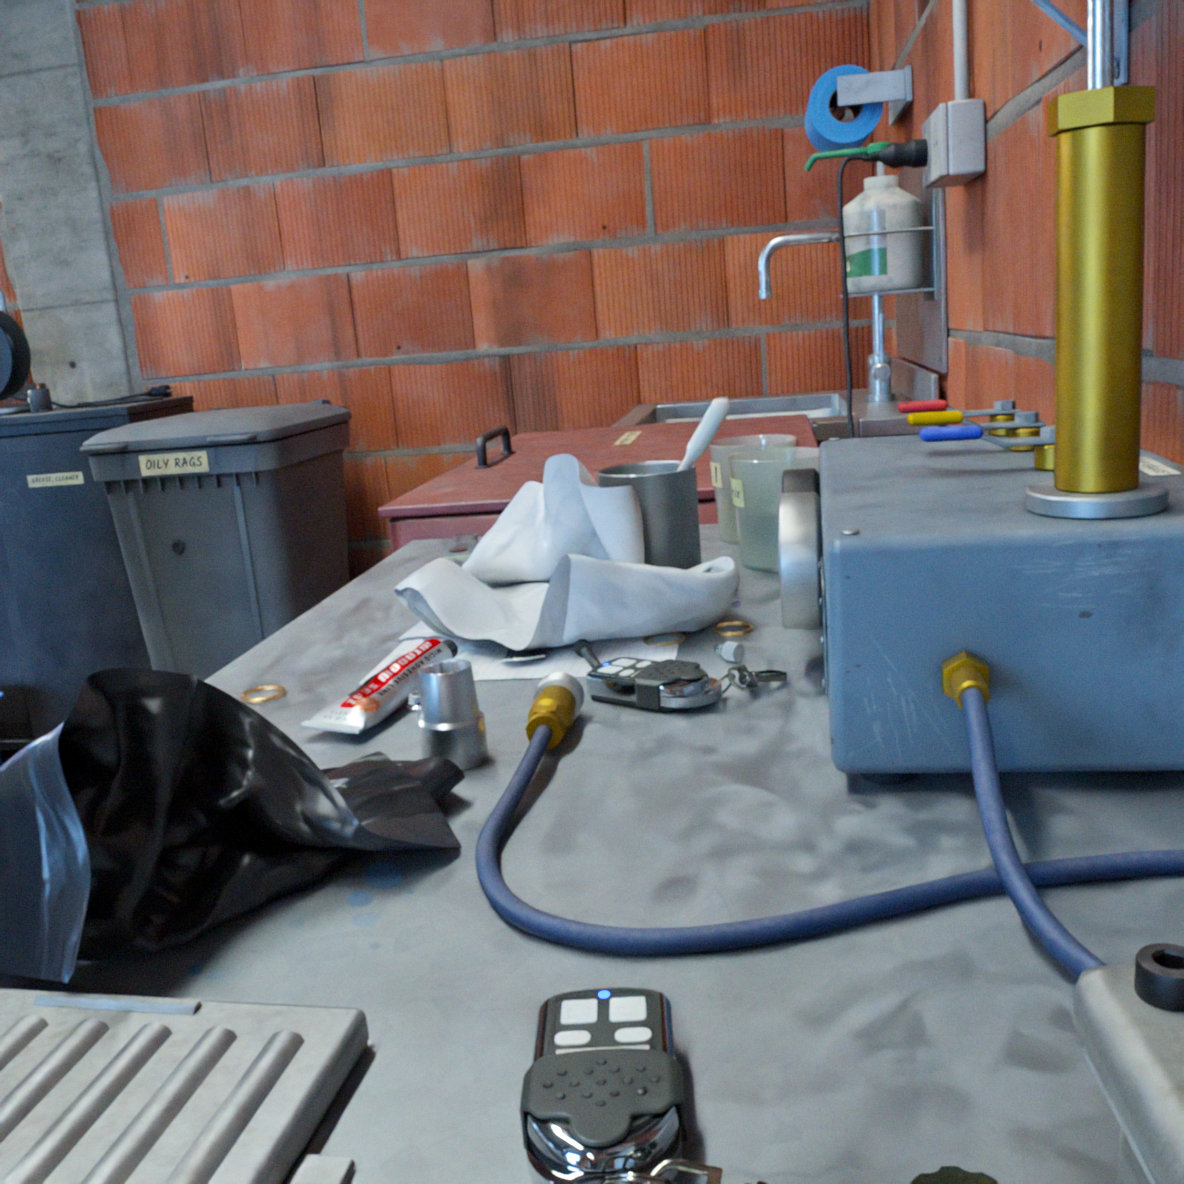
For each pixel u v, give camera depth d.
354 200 2.973
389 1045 0.315
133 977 0.360
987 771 0.365
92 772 0.362
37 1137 0.269
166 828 0.374
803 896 0.376
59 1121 0.270
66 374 3.198
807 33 2.706
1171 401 0.776
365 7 2.846
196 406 3.184
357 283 3.027
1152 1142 0.124
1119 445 0.419
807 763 0.484
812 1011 0.314
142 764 0.374
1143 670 0.413
